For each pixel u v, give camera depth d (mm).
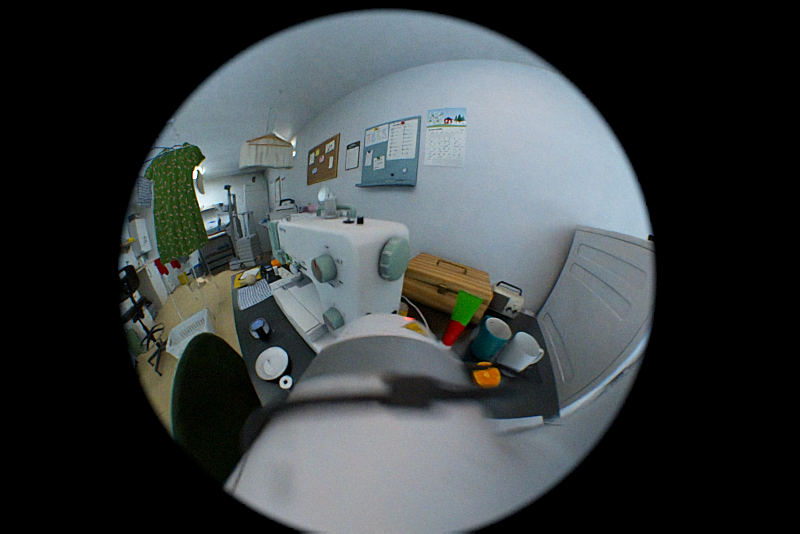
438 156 595
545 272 483
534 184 373
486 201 570
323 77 322
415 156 656
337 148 905
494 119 317
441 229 778
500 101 225
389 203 899
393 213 914
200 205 1194
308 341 272
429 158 627
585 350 132
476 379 218
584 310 193
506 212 529
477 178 544
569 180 225
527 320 407
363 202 1013
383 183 784
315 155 1074
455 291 408
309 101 577
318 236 170
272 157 707
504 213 537
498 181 487
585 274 218
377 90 495
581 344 160
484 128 379
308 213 1115
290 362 251
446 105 399
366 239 151
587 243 206
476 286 389
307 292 366
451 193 660
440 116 456
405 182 709
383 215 963
